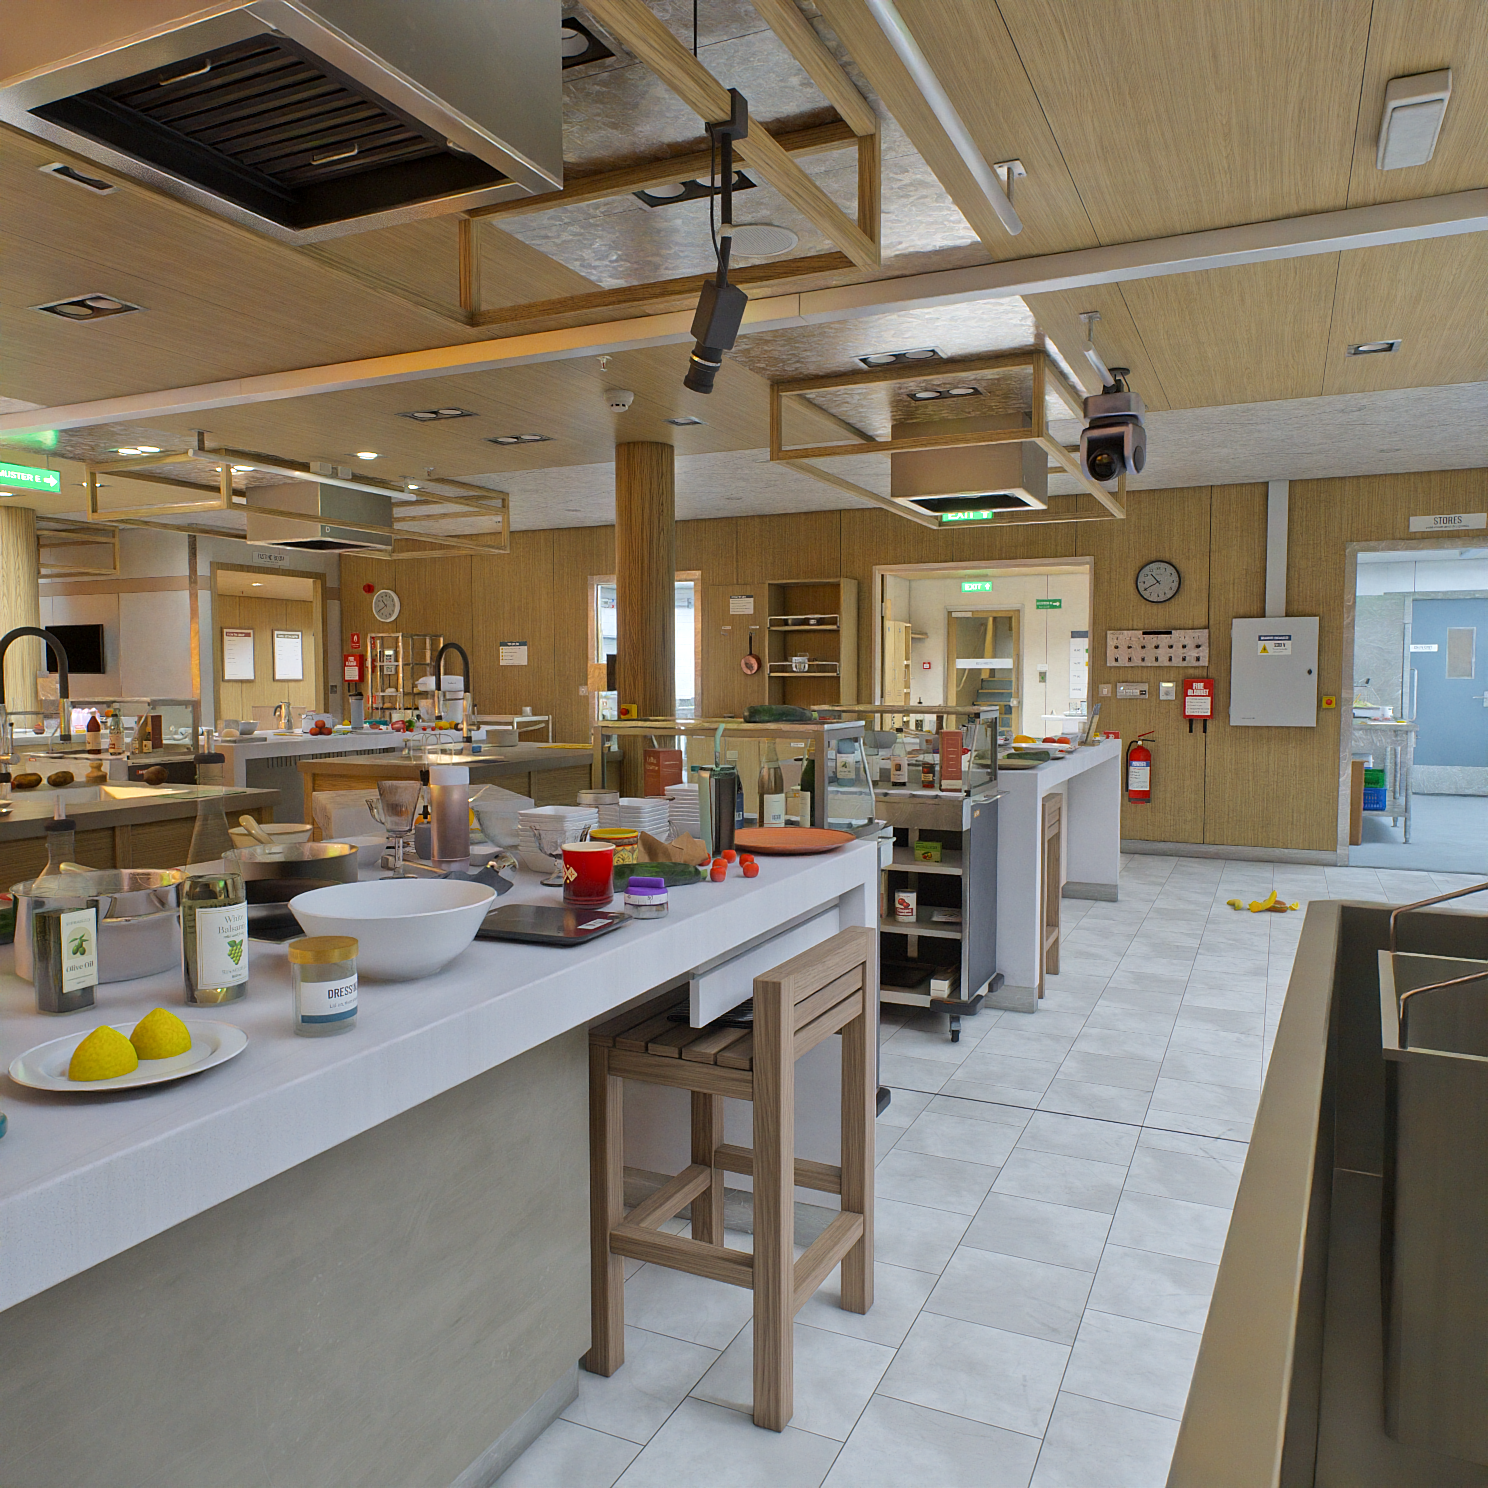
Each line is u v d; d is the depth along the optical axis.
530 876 2.128
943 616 14.392
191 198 2.023
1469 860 7.997
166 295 3.611
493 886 1.967
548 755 5.599
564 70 2.264
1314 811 7.796
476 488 7.931
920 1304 2.377
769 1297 1.968
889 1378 2.127
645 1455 1.919
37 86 1.638
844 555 9.120
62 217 2.994
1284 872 7.527
